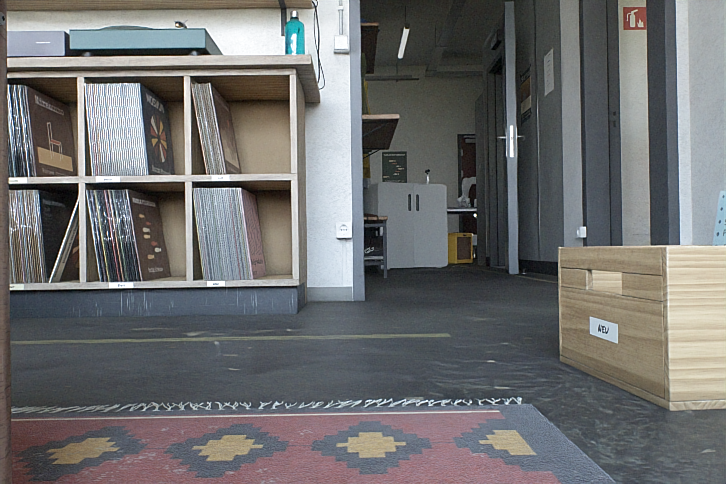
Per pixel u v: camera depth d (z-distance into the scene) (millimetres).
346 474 596
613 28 3793
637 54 4031
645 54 4032
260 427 758
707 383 826
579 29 3843
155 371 1145
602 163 3771
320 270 2592
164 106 2344
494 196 6560
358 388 981
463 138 10424
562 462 620
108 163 2077
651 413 811
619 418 790
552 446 670
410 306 2320
